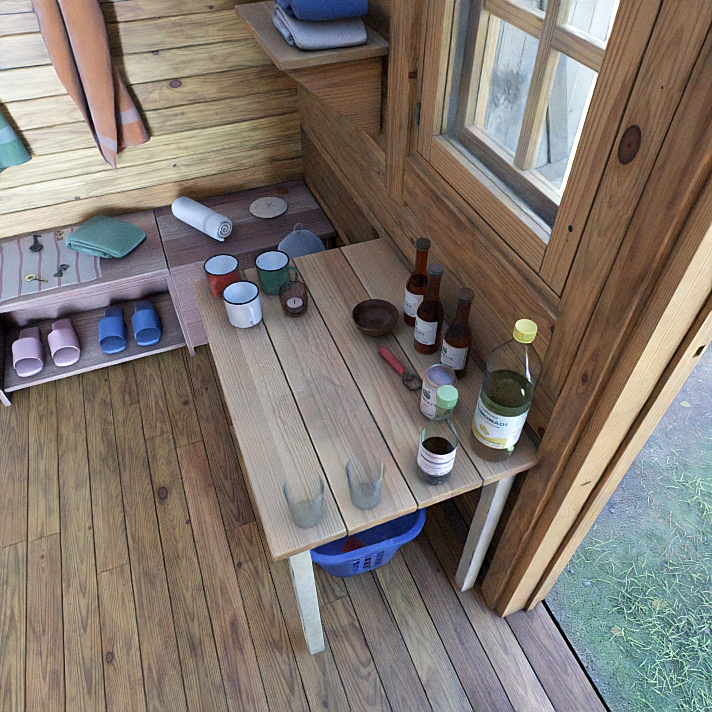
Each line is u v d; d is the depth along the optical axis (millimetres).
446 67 1106
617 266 765
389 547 1459
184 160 2113
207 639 1548
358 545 1671
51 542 1741
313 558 1432
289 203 2220
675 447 1977
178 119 2005
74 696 1455
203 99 1990
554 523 1173
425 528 1769
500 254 1058
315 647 1484
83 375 2214
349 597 1636
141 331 2255
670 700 1443
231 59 1934
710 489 1856
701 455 1952
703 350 859
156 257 1981
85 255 1988
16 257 1982
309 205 2210
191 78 1929
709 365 2242
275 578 1663
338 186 1930
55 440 2003
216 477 1898
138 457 1953
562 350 935
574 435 976
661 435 2013
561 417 992
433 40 1089
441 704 1440
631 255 736
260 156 2213
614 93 714
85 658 1516
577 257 865
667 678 1475
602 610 1599
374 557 1566
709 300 750
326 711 1430
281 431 1155
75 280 1892
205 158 2138
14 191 1968
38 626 1573
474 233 1111
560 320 918
